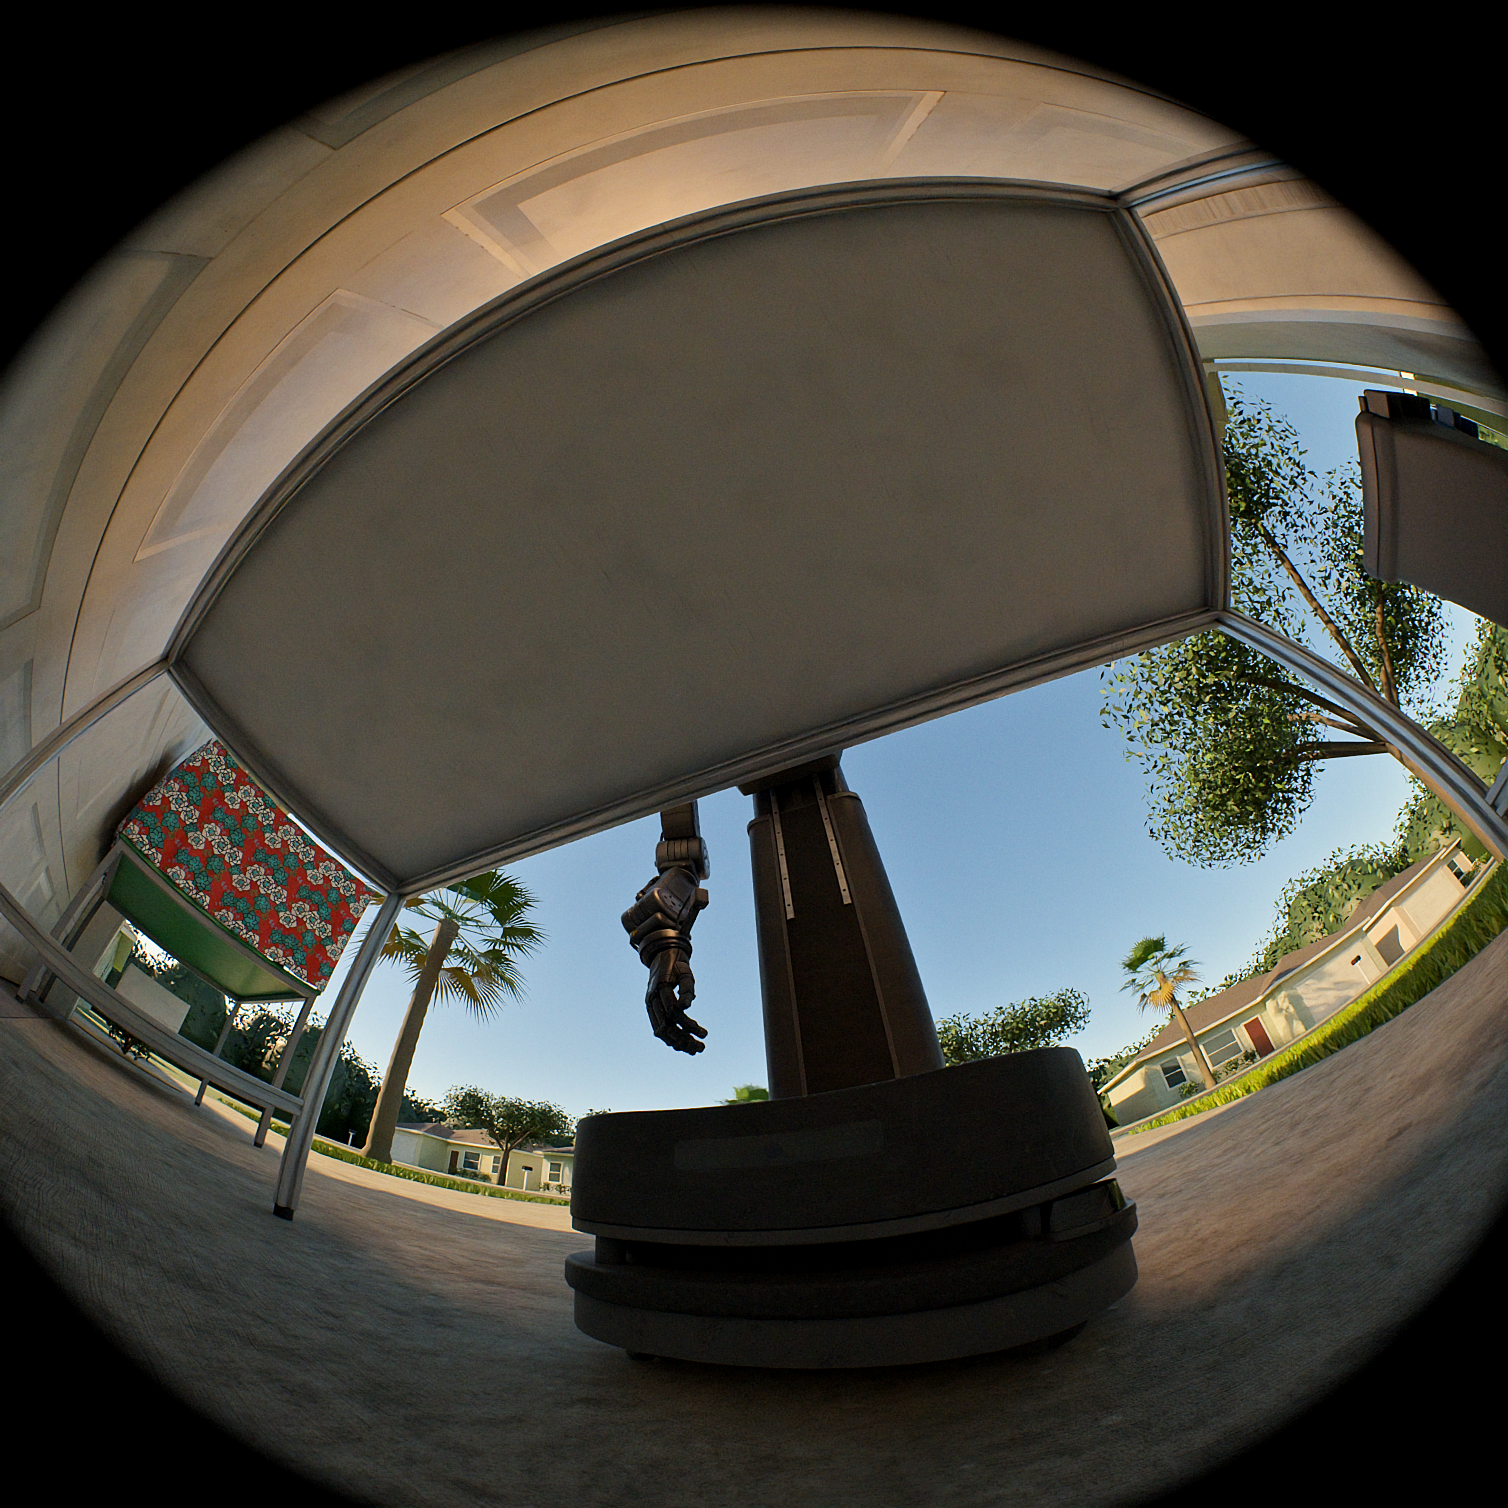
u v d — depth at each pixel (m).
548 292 0.229
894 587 0.494
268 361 0.173
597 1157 0.282
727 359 0.319
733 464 0.398
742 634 0.529
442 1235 0.564
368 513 0.377
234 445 0.254
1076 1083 0.243
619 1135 0.289
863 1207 0.202
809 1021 0.591
